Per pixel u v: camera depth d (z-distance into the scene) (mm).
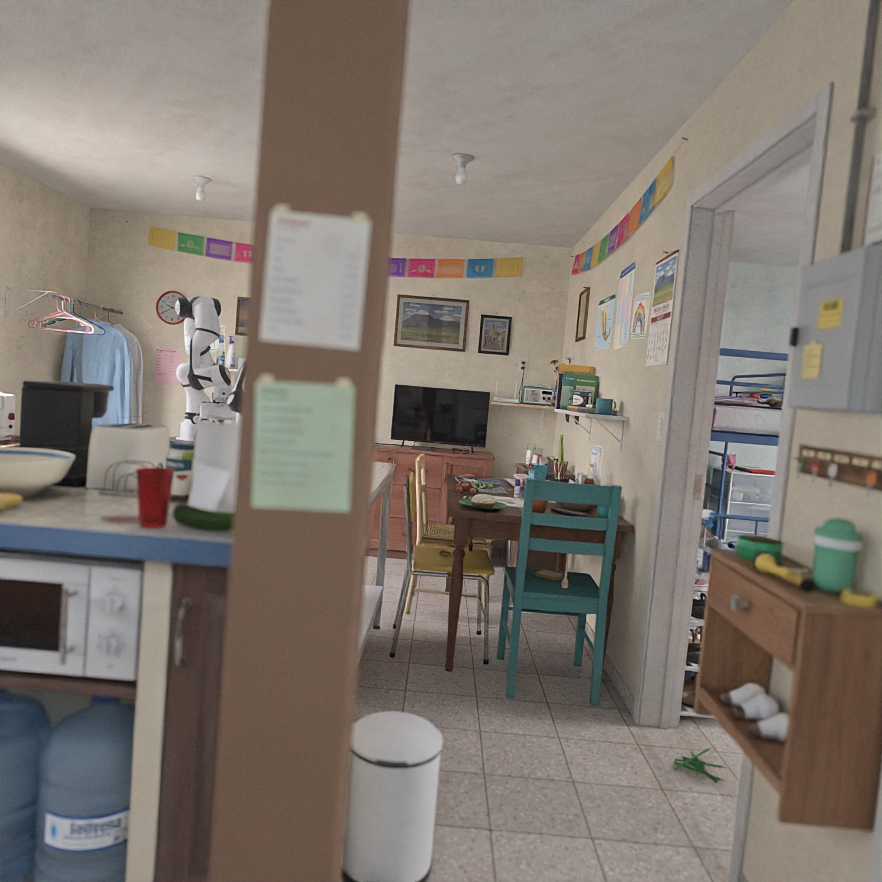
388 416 5528
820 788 1345
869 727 1336
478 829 2063
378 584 3665
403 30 1055
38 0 2340
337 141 1039
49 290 4995
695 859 2010
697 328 2722
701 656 1797
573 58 2426
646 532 2944
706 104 2651
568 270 5444
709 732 2816
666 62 2399
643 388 3170
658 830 2133
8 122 3600
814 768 1342
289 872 1110
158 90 3017
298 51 1031
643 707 2818
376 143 1038
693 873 1948
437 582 4674
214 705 1523
